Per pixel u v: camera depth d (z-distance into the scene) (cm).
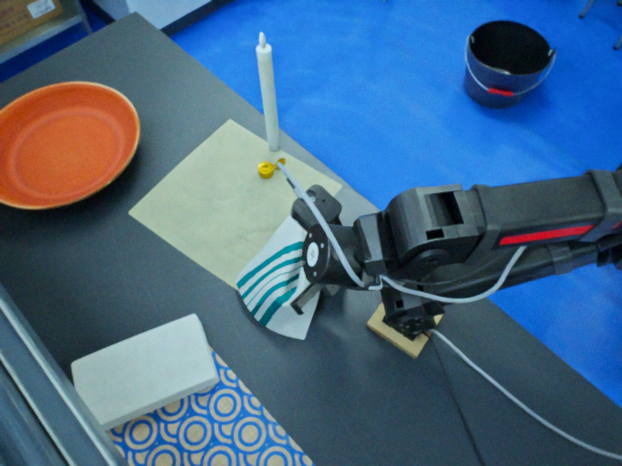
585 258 55.0
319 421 66.5
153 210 83.0
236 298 75.3
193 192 84.9
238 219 82.3
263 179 86.4
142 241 80.2
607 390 151.1
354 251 48.7
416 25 236.3
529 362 70.7
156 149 89.7
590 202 47.1
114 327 72.9
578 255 54.3
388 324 71.3
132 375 66.3
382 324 71.8
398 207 47.8
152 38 104.8
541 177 191.6
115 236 80.6
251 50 226.7
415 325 62.5
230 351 71.2
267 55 70.6
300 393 68.3
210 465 63.3
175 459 63.6
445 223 45.9
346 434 65.7
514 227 46.1
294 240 73.1
